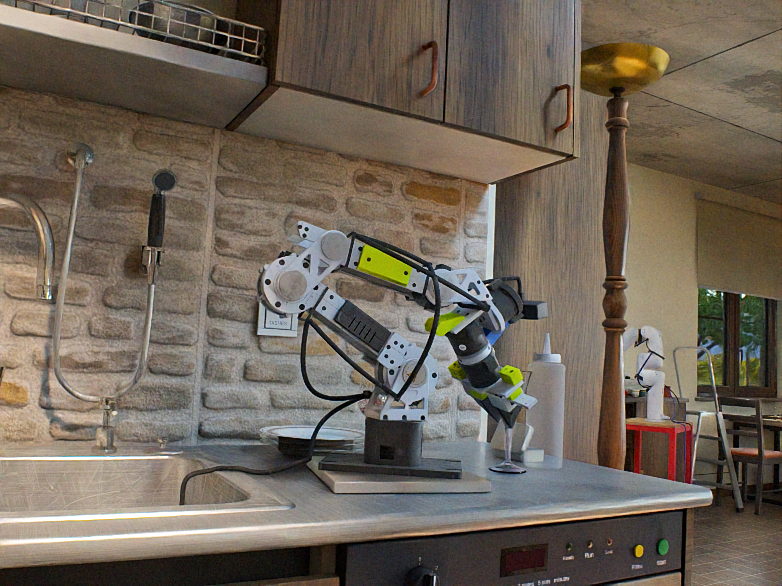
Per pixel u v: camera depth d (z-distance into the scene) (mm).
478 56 1300
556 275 1985
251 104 1205
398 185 1553
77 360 1202
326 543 752
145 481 1097
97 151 1245
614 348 1574
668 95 4180
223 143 1362
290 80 1109
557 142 1385
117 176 1258
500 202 1902
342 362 1459
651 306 5623
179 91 1157
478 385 1117
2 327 1152
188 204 1316
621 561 995
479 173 1574
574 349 2002
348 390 1461
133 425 1243
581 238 2043
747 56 3583
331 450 1177
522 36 1358
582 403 2004
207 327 1324
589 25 3379
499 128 1314
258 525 721
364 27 1183
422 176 1584
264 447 1315
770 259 6470
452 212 1620
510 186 1923
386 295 1519
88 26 982
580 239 2041
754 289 6309
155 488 1103
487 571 878
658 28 3359
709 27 3309
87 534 641
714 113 4418
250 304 1363
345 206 1484
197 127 1332
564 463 1298
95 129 1241
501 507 877
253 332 1369
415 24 1235
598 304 2060
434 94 1245
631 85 1630
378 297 1504
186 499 1101
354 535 767
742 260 6247
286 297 968
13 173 1173
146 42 1022
